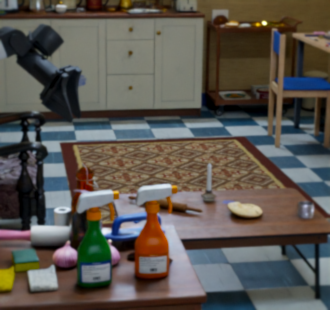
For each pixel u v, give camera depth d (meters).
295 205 3.768
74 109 2.076
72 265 2.010
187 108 6.959
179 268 2.024
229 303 3.531
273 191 3.962
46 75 2.015
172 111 6.946
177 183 5.146
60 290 1.896
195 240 3.367
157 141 6.128
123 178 5.236
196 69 6.830
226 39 7.264
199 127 6.582
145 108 6.852
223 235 3.395
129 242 2.156
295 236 3.432
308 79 6.186
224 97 7.094
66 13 6.651
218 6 7.176
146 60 6.747
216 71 6.836
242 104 7.433
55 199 4.834
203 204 3.768
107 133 6.364
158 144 6.051
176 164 5.552
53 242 2.131
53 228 2.139
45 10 6.797
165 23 6.690
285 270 3.874
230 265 3.924
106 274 1.911
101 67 6.706
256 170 5.435
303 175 5.348
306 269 3.888
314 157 5.765
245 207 3.598
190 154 5.797
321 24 7.359
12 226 4.398
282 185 5.123
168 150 5.894
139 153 5.809
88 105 6.773
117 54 6.698
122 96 6.796
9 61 6.590
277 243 3.456
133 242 2.154
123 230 2.170
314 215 3.640
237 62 7.335
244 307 3.495
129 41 6.685
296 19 6.981
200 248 3.408
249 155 5.781
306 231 3.449
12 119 4.467
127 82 6.771
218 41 6.763
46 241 2.130
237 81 7.381
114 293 1.883
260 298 3.581
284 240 3.457
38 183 3.910
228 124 6.691
